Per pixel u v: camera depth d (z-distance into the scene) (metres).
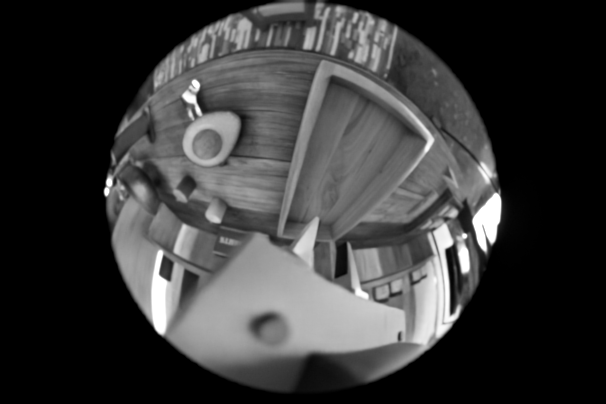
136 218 0.152
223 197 0.245
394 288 0.321
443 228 0.649
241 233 0.384
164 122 0.080
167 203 0.290
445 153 0.112
